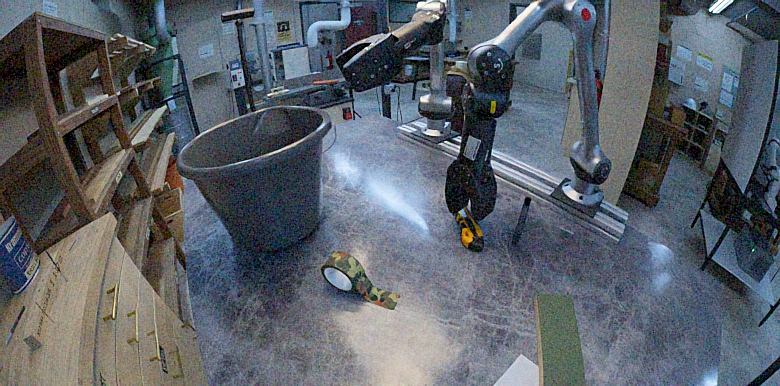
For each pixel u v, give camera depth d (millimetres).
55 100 555
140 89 1493
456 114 2349
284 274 498
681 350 223
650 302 338
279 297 449
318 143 508
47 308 176
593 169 496
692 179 2159
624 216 513
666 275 375
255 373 318
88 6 773
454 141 927
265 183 427
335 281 469
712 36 1472
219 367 315
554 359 298
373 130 1138
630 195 1992
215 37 3575
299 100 2822
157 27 1940
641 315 323
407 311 425
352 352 362
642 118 1344
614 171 1685
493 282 461
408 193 724
